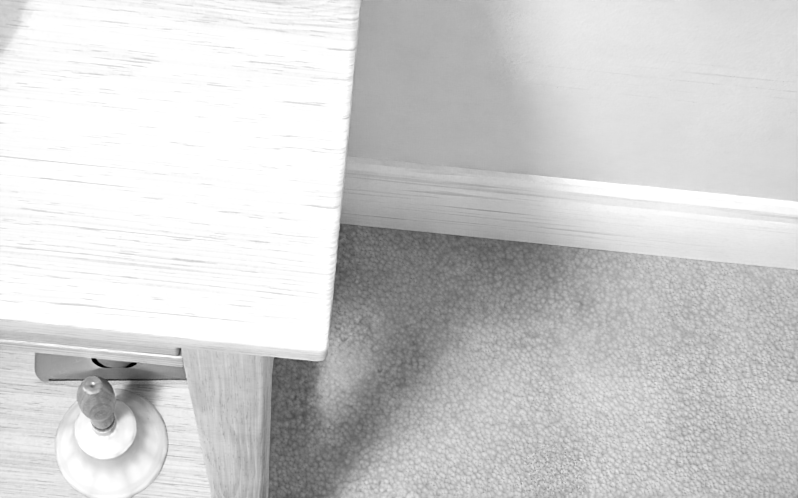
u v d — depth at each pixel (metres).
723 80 1.397
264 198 0.856
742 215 1.616
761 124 1.464
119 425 1.371
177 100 0.868
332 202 0.857
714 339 1.689
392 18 1.348
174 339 0.839
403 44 1.386
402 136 1.545
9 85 0.865
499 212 1.644
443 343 1.674
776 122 1.458
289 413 1.647
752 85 1.401
